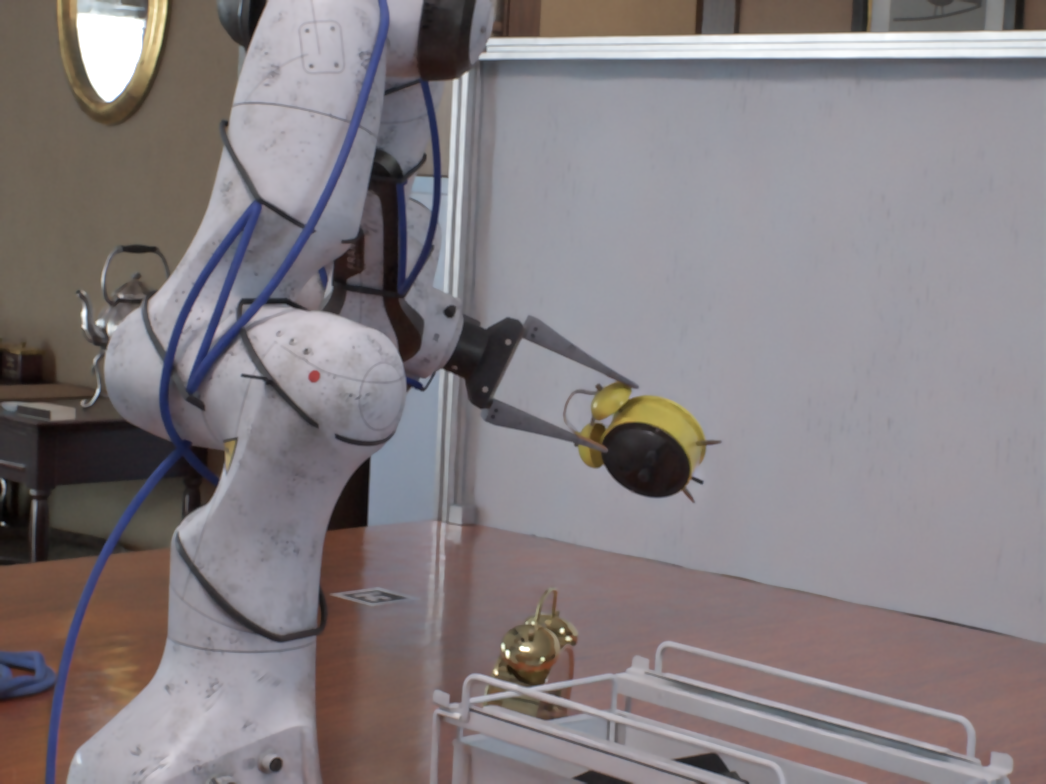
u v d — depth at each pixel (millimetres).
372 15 1571
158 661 2098
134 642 2176
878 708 2056
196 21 4614
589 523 2883
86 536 4838
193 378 1518
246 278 1566
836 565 2605
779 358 2653
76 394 4768
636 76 2799
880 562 2559
